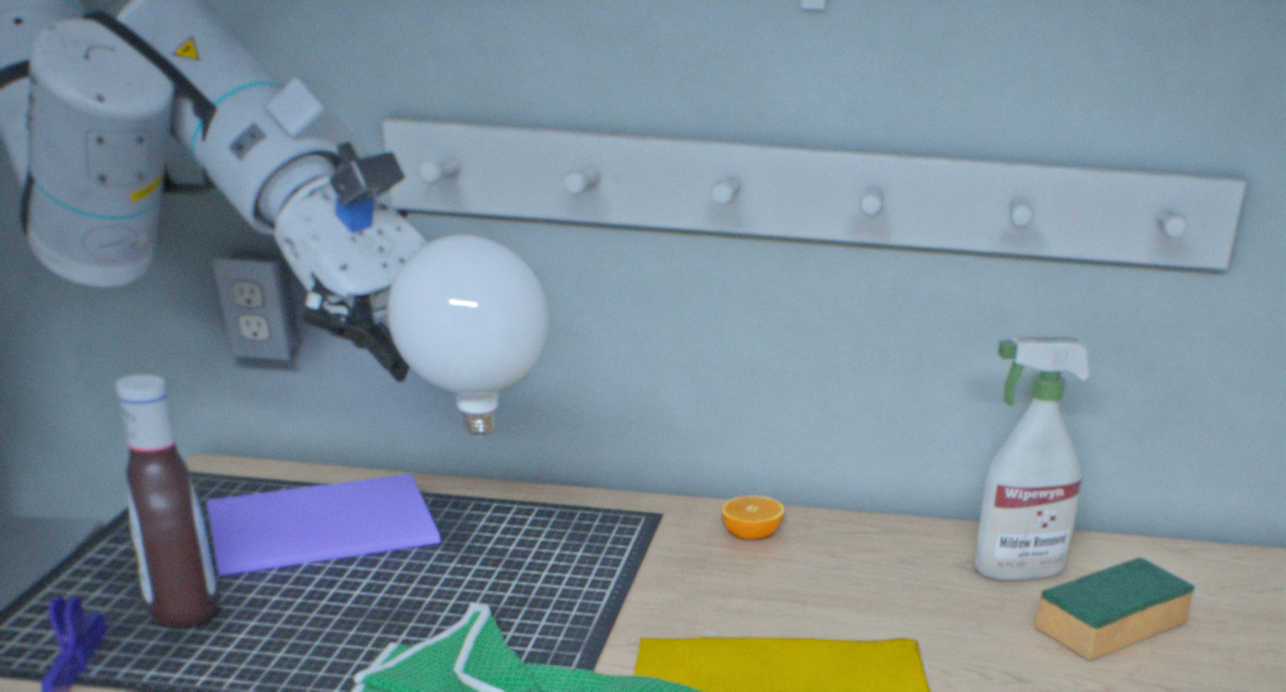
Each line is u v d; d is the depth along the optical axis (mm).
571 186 1330
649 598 1397
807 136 1376
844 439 1560
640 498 1594
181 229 1502
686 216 1415
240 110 1070
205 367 1595
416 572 1415
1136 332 1454
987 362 1490
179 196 1481
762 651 1317
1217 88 1310
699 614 1374
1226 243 1373
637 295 1489
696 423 1569
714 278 1469
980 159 1371
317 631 1308
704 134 1385
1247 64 1296
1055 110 1337
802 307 1477
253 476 1597
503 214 1434
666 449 1592
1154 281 1421
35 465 1697
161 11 1077
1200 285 1418
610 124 1389
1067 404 1508
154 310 1560
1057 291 1438
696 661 1297
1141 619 1354
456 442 1616
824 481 1594
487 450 1618
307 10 1358
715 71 1350
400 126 1394
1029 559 1448
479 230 1467
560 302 1503
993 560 1447
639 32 1337
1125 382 1487
